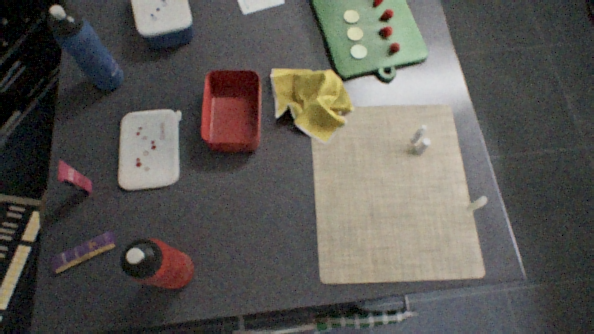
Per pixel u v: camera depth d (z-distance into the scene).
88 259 0.797
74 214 0.830
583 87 2.028
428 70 0.967
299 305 0.770
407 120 0.916
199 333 1.594
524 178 1.847
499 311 1.637
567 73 2.058
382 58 0.958
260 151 0.886
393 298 1.650
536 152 1.895
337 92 0.899
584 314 1.636
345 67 0.948
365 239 0.816
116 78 0.914
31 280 1.459
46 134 1.900
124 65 0.963
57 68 1.948
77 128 0.901
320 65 0.969
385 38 0.979
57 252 0.802
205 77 0.953
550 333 1.609
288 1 1.039
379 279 0.788
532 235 1.752
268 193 0.851
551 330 1.613
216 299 0.773
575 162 1.879
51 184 0.853
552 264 1.707
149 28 0.924
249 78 0.918
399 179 0.864
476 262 0.802
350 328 1.607
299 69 0.964
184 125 0.907
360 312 0.977
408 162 0.878
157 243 0.626
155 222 0.826
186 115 0.916
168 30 0.923
